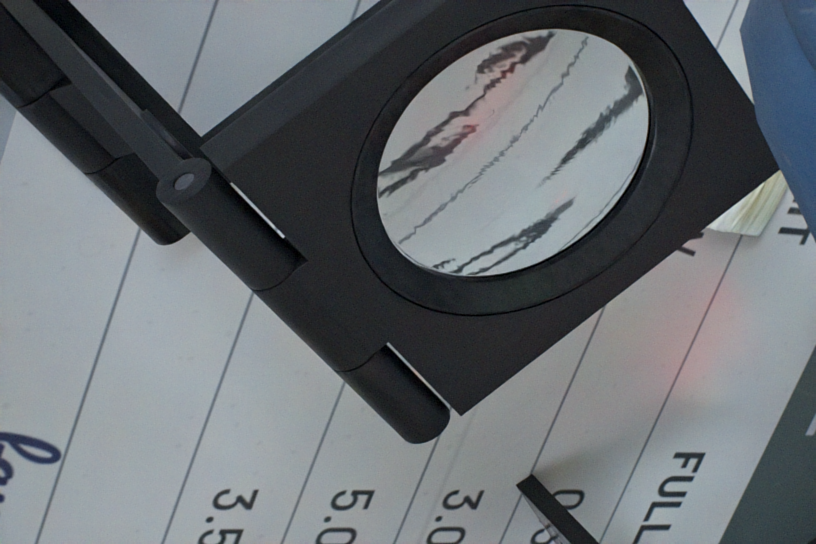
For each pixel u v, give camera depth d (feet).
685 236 0.718
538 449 1.016
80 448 0.903
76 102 0.790
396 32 0.630
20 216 0.832
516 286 0.703
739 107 0.698
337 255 0.661
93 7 0.798
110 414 0.900
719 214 0.719
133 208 0.830
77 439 0.900
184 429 0.921
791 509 1.118
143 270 0.869
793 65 0.222
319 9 0.840
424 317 0.689
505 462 1.011
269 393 0.930
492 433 0.998
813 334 1.055
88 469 0.910
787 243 1.014
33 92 0.784
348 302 0.673
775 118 0.228
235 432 0.933
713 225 0.960
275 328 0.913
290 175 0.638
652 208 0.706
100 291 0.866
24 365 0.869
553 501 1.005
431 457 0.990
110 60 0.801
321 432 0.954
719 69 0.686
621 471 1.048
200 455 0.932
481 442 0.998
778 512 1.114
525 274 0.704
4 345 0.860
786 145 0.228
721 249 0.998
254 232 0.644
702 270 1.000
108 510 0.927
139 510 0.934
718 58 0.683
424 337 0.693
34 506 0.909
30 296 0.853
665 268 0.989
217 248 0.644
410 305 0.684
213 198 0.631
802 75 0.221
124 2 0.802
